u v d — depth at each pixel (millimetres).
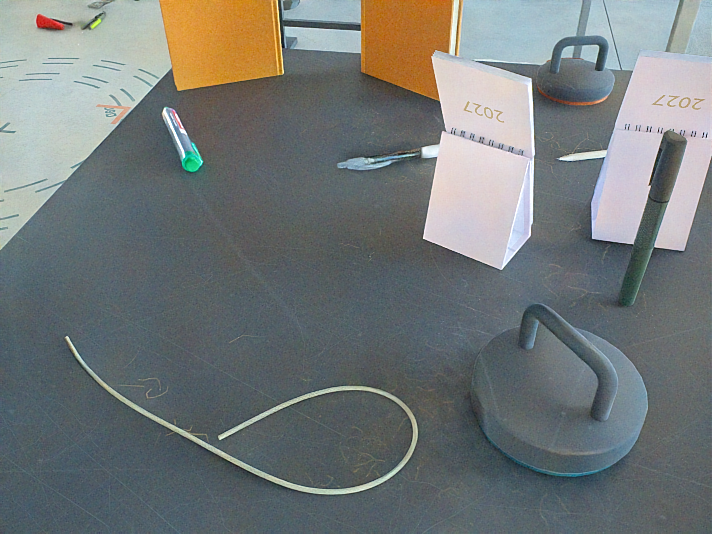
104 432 451
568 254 590
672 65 495
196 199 659
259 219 633
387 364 495
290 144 738
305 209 644
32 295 555
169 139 748
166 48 2875
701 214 634
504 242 563
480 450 438
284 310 539
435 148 706
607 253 591
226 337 517
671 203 575
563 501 410
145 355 503
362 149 729
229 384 482
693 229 616
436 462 431
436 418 458
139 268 580
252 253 594
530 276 568
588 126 763
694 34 2948
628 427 414
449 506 408
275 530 397
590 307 539
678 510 405
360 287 559
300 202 653
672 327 521
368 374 488
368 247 600
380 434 448
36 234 618
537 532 395
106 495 415
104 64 2754
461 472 426
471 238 580
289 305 543
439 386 479
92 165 708
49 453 439
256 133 757
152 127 769
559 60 804
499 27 3027
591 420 415
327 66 892
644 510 405
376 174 690
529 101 479
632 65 2709
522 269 575
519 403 425
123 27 3060
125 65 2745
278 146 735
